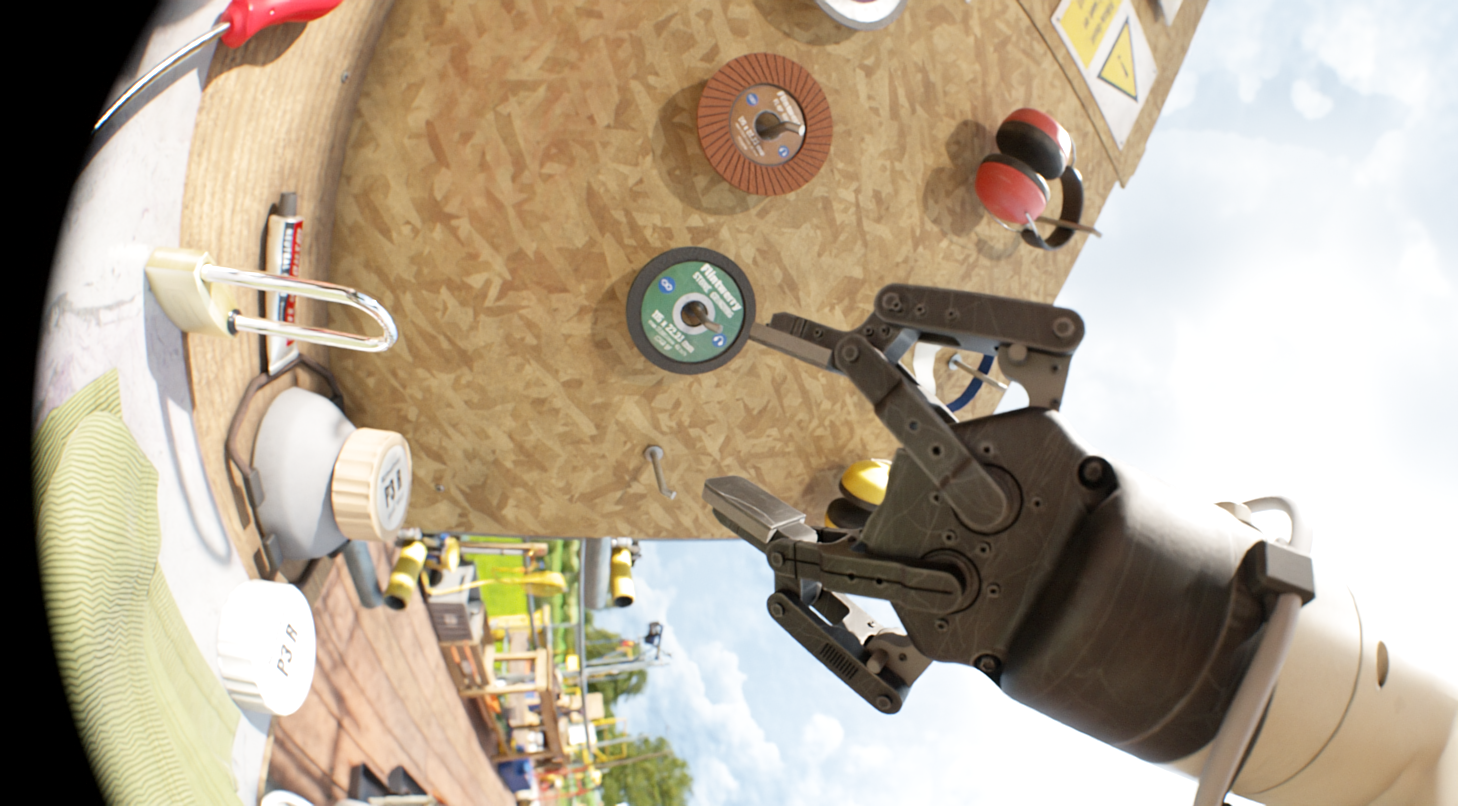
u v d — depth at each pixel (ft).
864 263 1.342
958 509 0.305
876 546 0.363
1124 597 0.216
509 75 0.484
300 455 0.337
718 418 1.346
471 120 0.487
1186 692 0.195
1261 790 0.179
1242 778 0.184
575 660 15.513
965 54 1.045
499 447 0.917
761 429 1.479
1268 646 0.169
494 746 8.263
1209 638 0.195
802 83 0.779
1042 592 0.298
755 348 1.288
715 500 0.436
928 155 1.222
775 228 1.100
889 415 0.331
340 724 1.734
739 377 1.311
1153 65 1.461
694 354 1.047
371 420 0.621
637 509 1.329
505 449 0.932
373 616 3.021
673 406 1.220
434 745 4.140
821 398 1.567
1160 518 0.238
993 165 1.129
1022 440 0.311
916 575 0.320
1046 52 1.172
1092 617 0.219
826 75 0.897
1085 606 0.223
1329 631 0.176
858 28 0.761
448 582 5.612
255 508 0.243
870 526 0.368
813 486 1.809
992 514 0.295
